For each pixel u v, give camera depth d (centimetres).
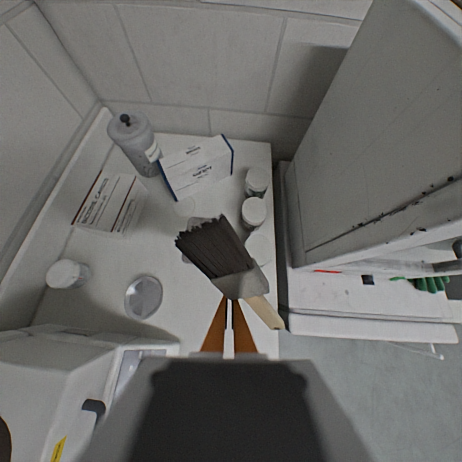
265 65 38.2
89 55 39.0
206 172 43.6
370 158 20.9
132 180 40.1
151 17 32.4
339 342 109.9
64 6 31.5
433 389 99.7
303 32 32.4
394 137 17.7
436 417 94.0
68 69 39.5
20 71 30.3
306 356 106.3
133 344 28.9
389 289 44.1
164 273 39.3
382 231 18.5
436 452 87.4
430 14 14.4
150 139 41.5
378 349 108.6
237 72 40.0
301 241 39.7
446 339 39.8
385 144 18.8
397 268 32.0
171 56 38.2
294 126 51.6
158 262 40.3
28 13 30.3
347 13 29.3
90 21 33.4
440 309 42.3
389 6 18.8
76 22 33.6
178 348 32.6
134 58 39.1
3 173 29.4
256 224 36.8
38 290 35.4
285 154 62.4
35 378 18.2
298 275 45.0
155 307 35.3
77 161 42.6
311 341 109.8
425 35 14.8
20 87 30.6
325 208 30.6
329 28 31.4
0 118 28.2
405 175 16.3
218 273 13.2
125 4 31.0
